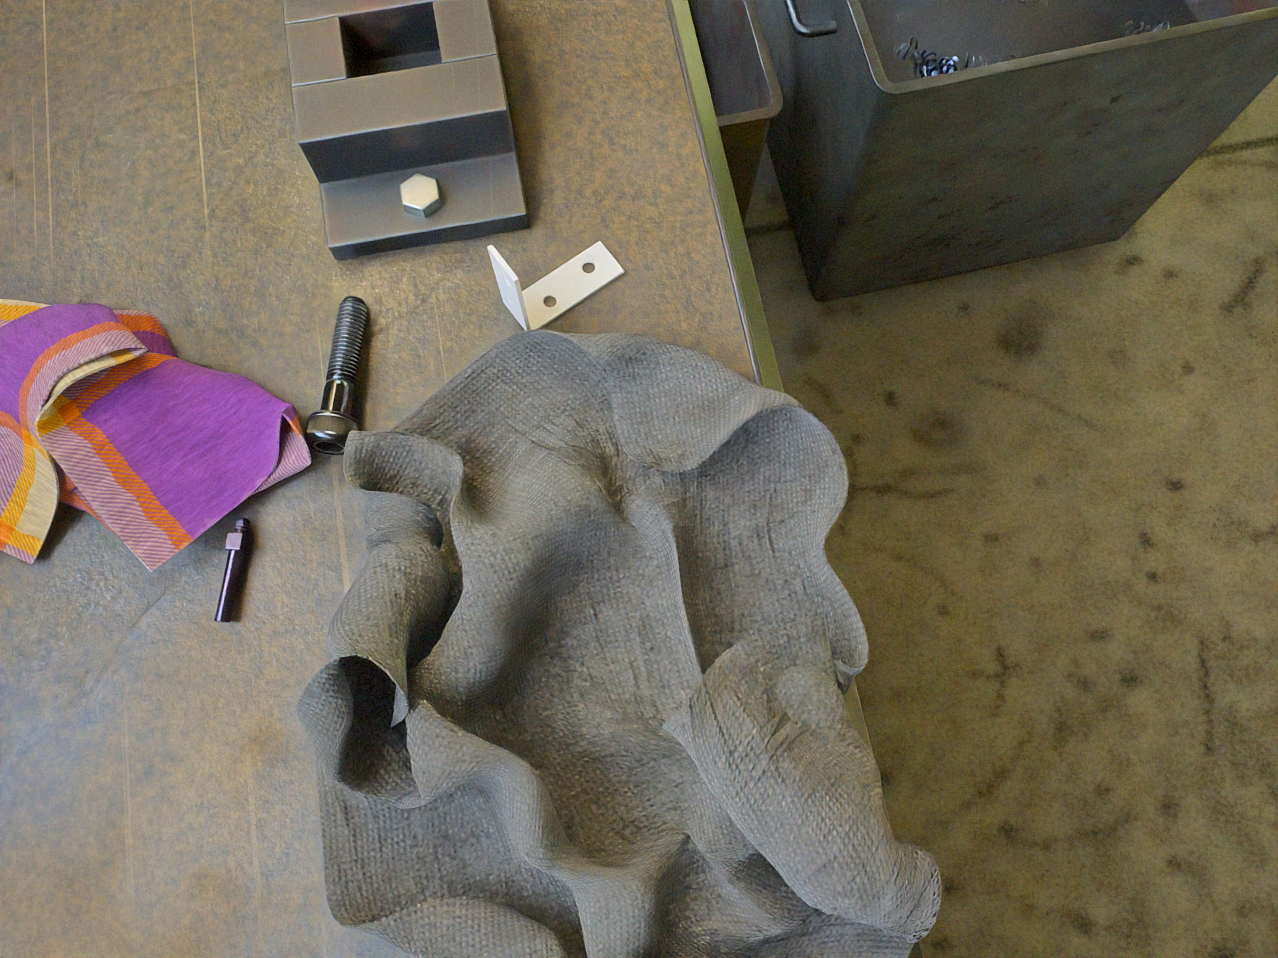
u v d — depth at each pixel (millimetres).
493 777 277
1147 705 1211
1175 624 1238
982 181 1132
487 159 358
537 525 299
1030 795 1183
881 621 1242
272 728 313
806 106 1188
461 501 312
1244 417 1313
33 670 318
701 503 328
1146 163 1180
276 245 360
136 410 316
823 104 1120
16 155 372
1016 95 979
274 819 305
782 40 1228
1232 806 1178
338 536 330
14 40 386
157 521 314
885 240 1220
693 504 327
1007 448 1304
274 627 322
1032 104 1001
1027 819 1176
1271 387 1324
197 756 311
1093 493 1286
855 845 260
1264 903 1148
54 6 390
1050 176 1157
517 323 351
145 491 314
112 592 325
